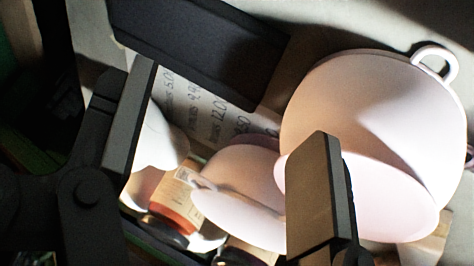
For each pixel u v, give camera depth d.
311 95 0.218
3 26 0.831
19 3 0.690
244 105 0.306
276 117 0.325
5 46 0.887
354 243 0.102
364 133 0.191
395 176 0.182
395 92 0.191
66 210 0.063
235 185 0.321
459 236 0.340
